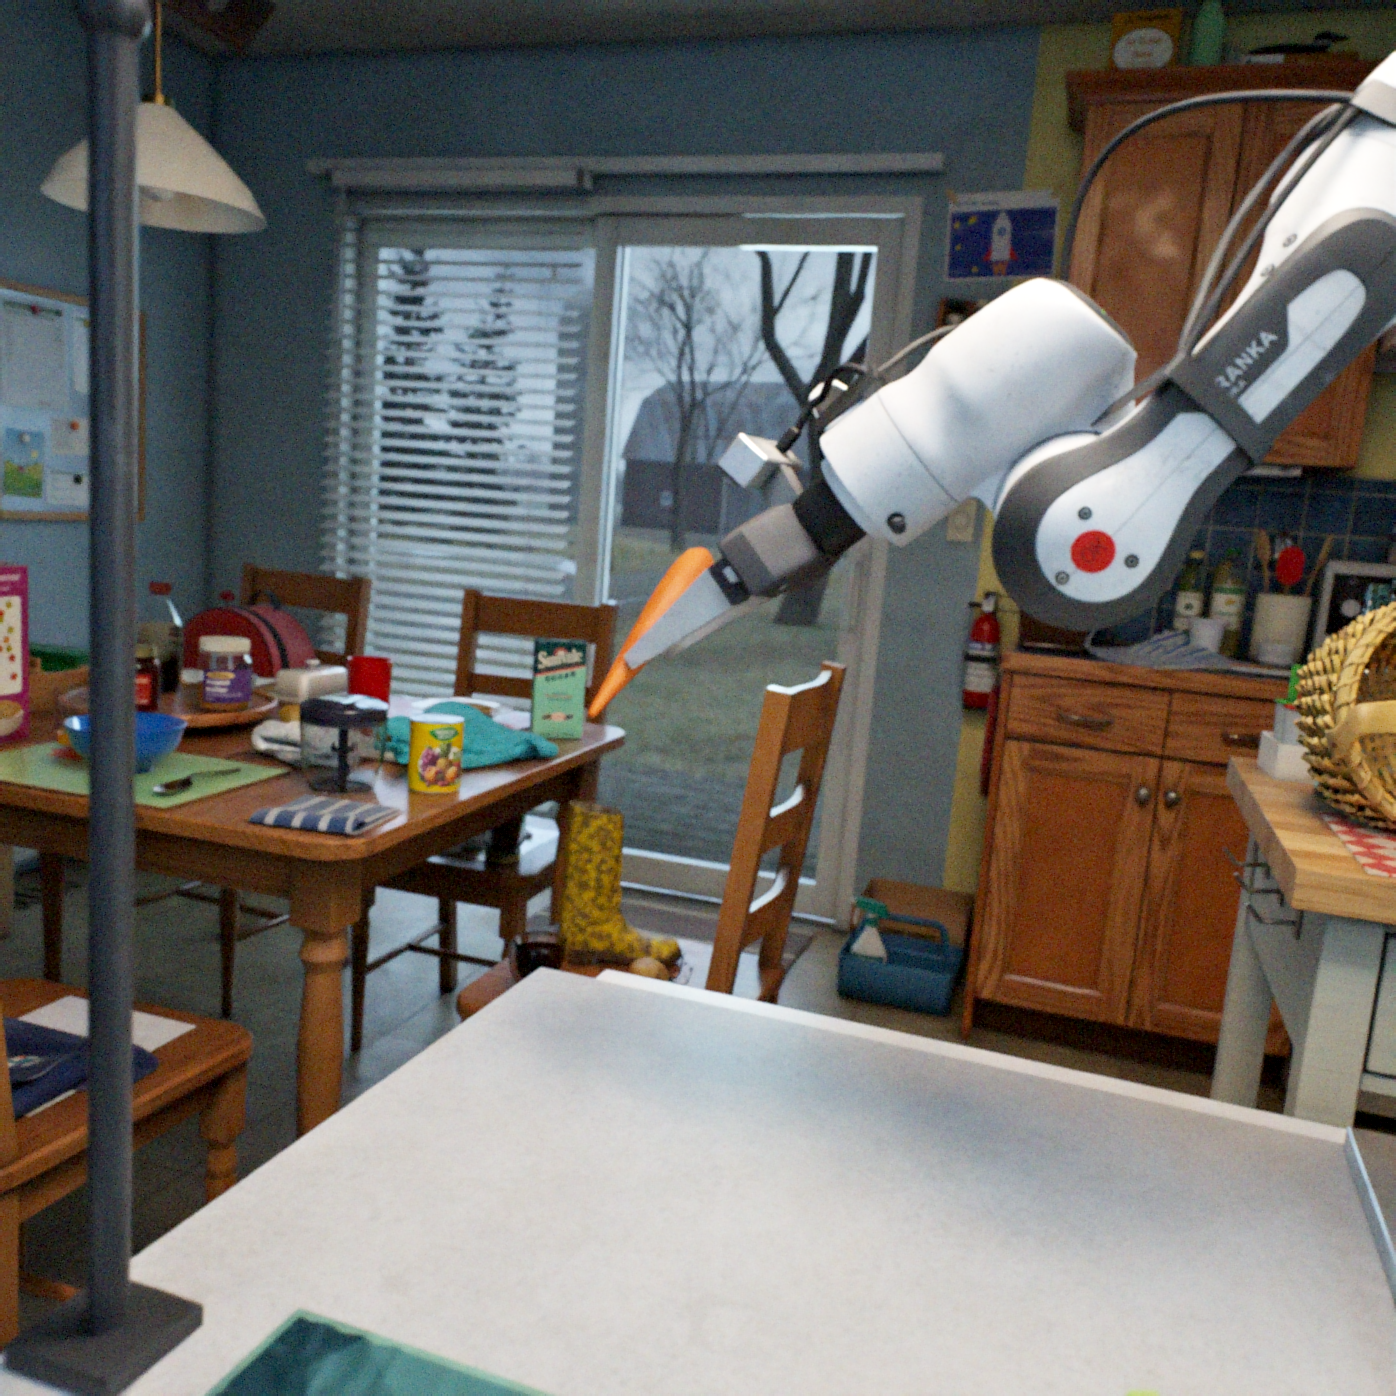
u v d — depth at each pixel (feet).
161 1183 6.697
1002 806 9.058
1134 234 9.172
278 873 5.149
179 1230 2.184
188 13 1.715
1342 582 9.674
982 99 10.330
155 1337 1.858
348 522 12.586
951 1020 9.727
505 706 7.698
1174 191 9.054
